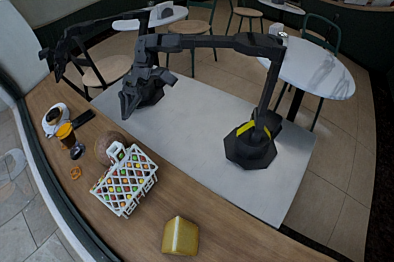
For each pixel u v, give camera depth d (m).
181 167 0.758
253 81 1.925
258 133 0.668
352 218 1.001
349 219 1.003
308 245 0.957
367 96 1.905
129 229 0.541
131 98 0.992
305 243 0.970
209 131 0.865
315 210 1.103
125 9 3.032
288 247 0.490
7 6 0.783
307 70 0.799
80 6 2.218
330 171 1.275
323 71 0.809
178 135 0.854
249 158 0.756
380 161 1.271
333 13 2.226
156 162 0.689
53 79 1.115
